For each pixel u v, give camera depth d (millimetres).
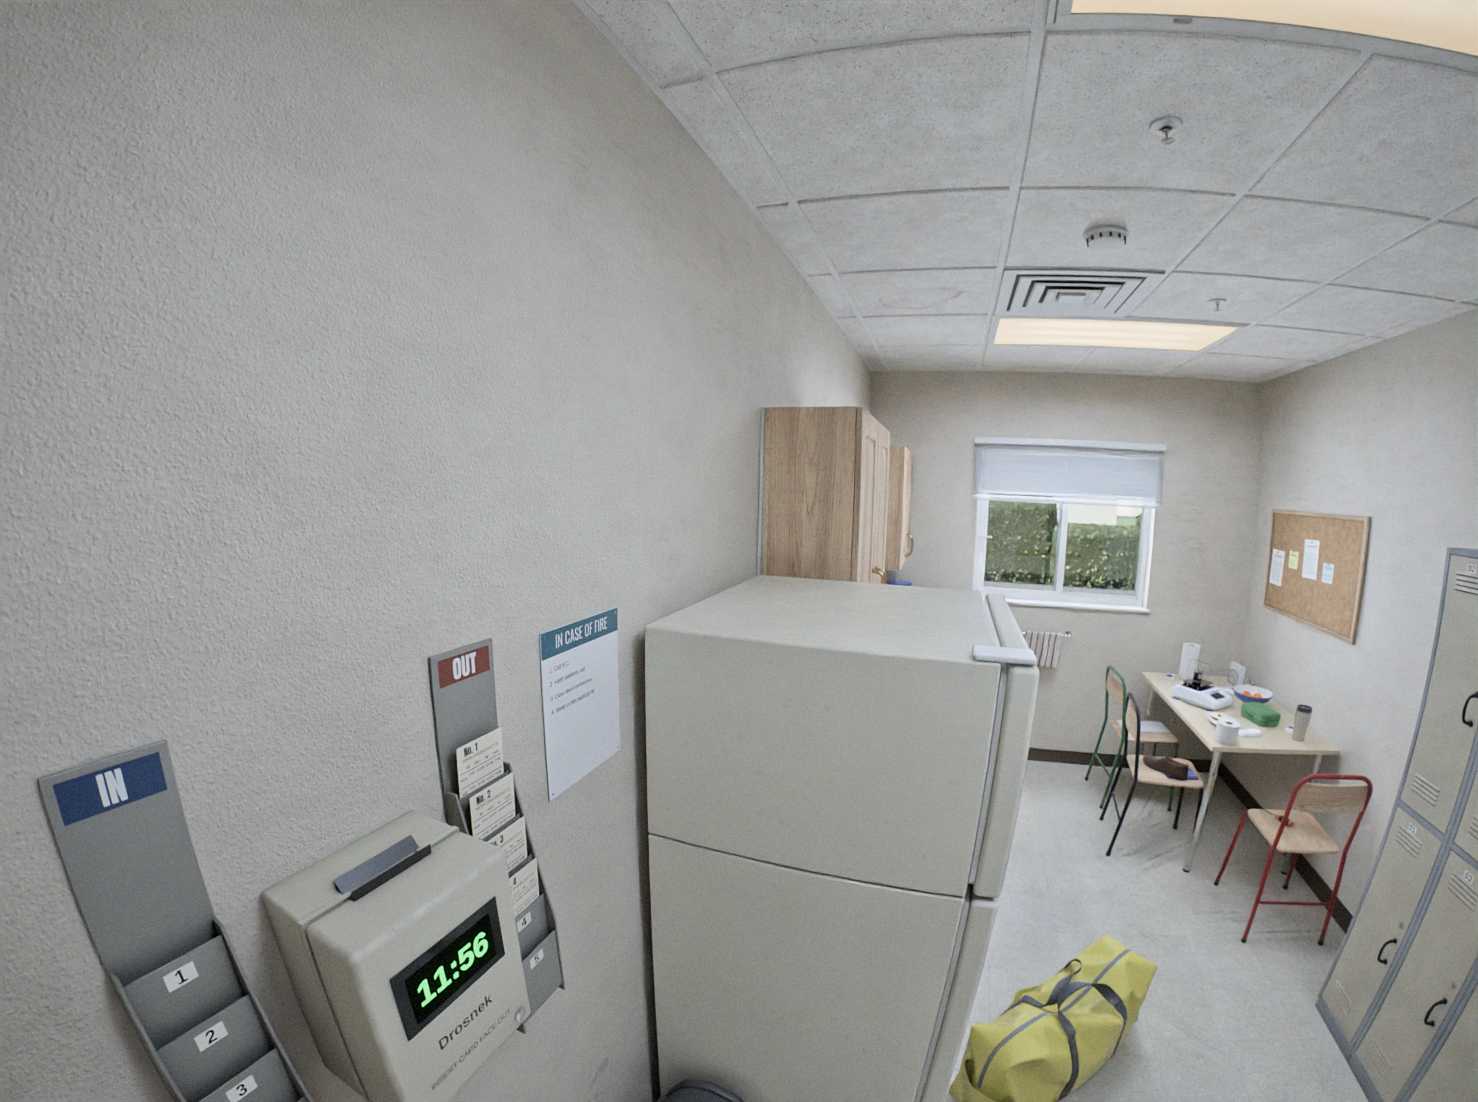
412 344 605
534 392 816
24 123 215
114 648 331
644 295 1085
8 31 181
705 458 1408
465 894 509
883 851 974
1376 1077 946
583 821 980
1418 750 1233
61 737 286
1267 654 2901
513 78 682
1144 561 3532
